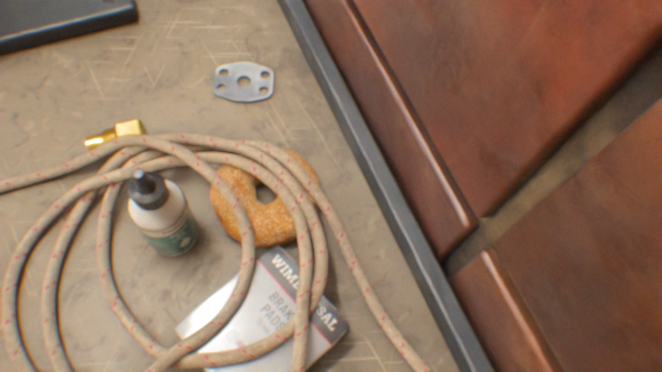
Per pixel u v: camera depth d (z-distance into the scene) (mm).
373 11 357
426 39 301
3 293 375
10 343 360
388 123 401
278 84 480
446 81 296
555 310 271
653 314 206
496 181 281
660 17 160
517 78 235
